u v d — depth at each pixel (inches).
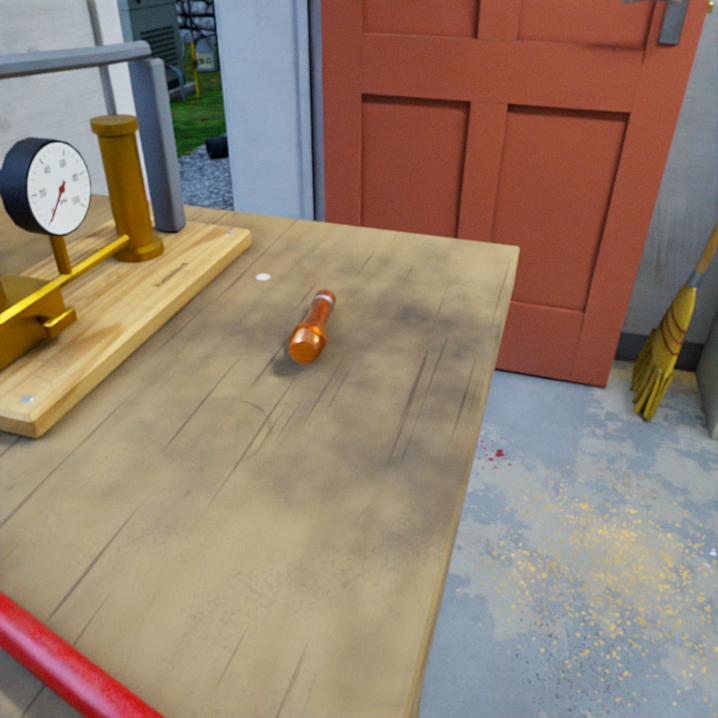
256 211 79.25
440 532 12.96
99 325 18.22
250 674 10.47
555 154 64.52
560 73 60.17
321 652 10.79
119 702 9.44
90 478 14.16
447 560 13.00
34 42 30.69
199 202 126.97
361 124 68.58
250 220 26.76
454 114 65.36
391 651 10.82
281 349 18.56
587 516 59.48
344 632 11.10
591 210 66.33
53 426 15.63
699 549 56.39
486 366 17.92
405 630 11.14
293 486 14.00
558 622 50.33
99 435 15.36
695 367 78.86
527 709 44.69
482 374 17.59
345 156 70.43
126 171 20.31
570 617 50.71
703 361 76.07
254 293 21.40
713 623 50.36
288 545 12.66
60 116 33.06
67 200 17.82
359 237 25.36
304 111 70.49
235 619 11.30
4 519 13.16
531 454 66.47
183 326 19.59
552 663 47.51
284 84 70.07
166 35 193.75
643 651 48.36
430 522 13.18
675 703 45.11
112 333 17.87
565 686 46.07
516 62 60.77
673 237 71.87
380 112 67.41
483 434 69.06
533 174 66.15
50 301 17.41
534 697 45.39
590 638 49.21
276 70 69.53
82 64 17.96
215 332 19.32
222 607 11.49
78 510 13.38
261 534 12.89
